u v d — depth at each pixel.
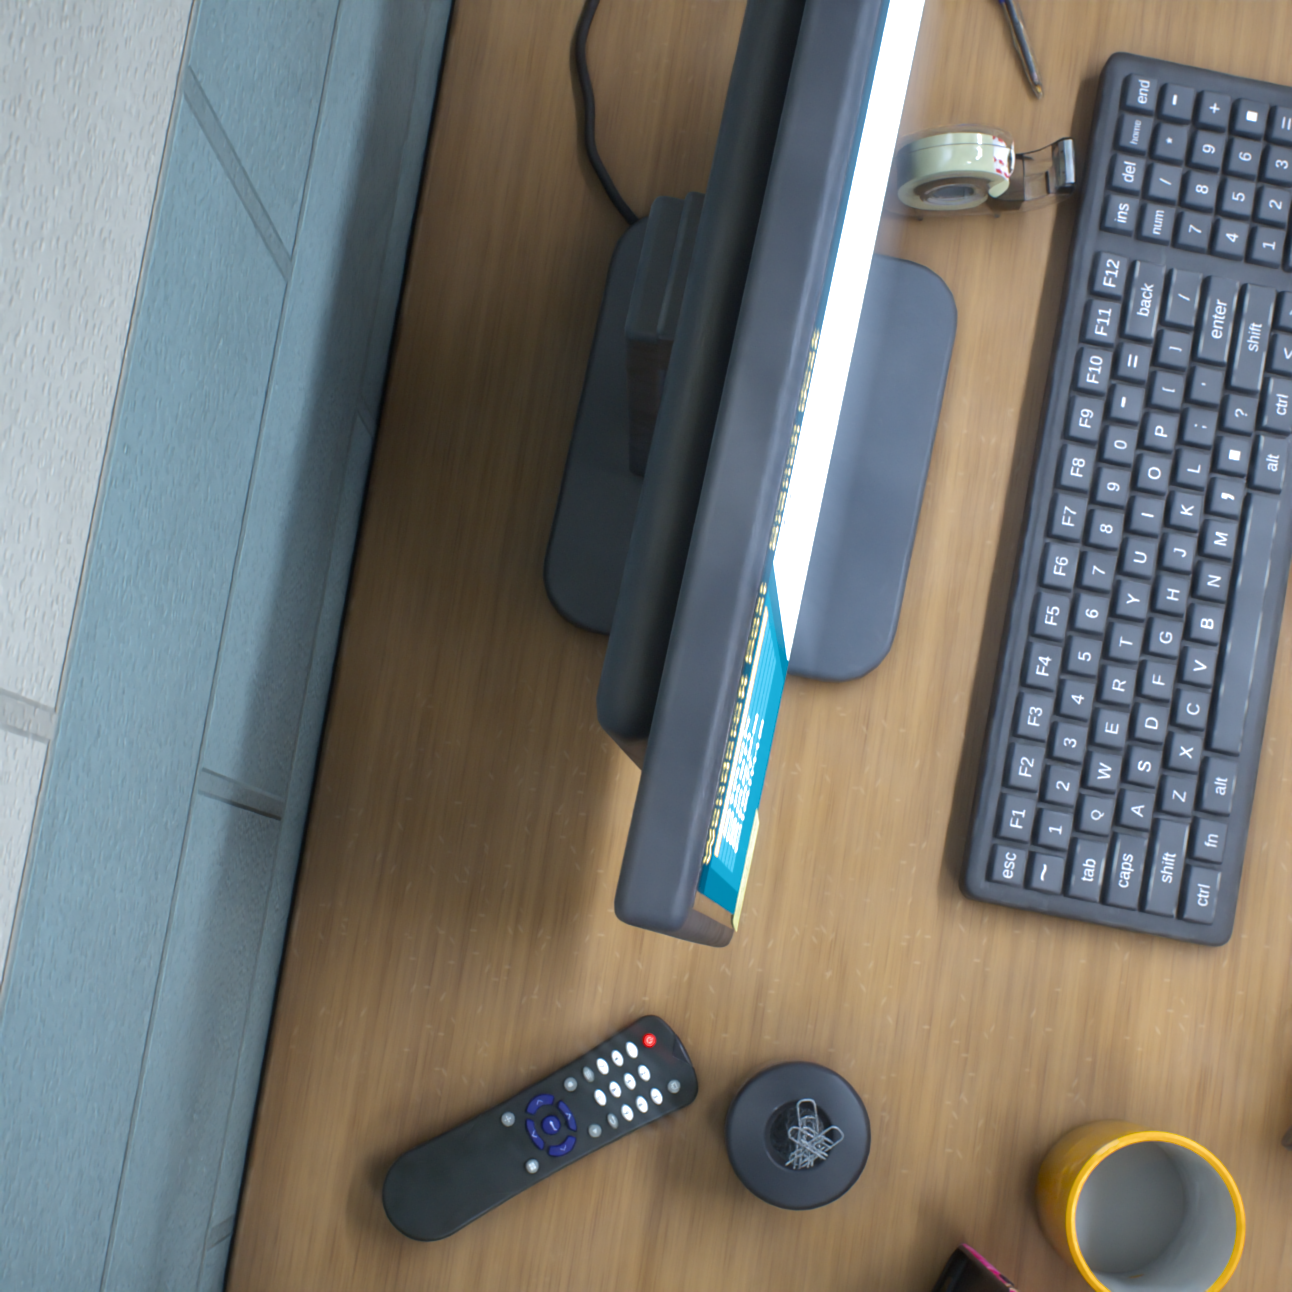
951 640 1.099
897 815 1.088
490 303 1.122
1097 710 1.074
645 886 0.675
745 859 0.929
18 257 0.536
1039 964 1.078
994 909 1.082
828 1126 1.008
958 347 1.119
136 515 0.683
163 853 0.792
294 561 0.956
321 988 1.076
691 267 0.758
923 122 1.134
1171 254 1.107
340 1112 1.069
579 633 1.099
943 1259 1.060
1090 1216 1.057
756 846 1.086
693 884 0.678
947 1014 1.075
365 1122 1.068
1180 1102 1.070
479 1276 1.058
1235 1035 1.074
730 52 1.139
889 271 1.107
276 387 0.861
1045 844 1.062
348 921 1.081
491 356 1.118
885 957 1.079
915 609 1.101
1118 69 1.118
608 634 1.087
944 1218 1.062
